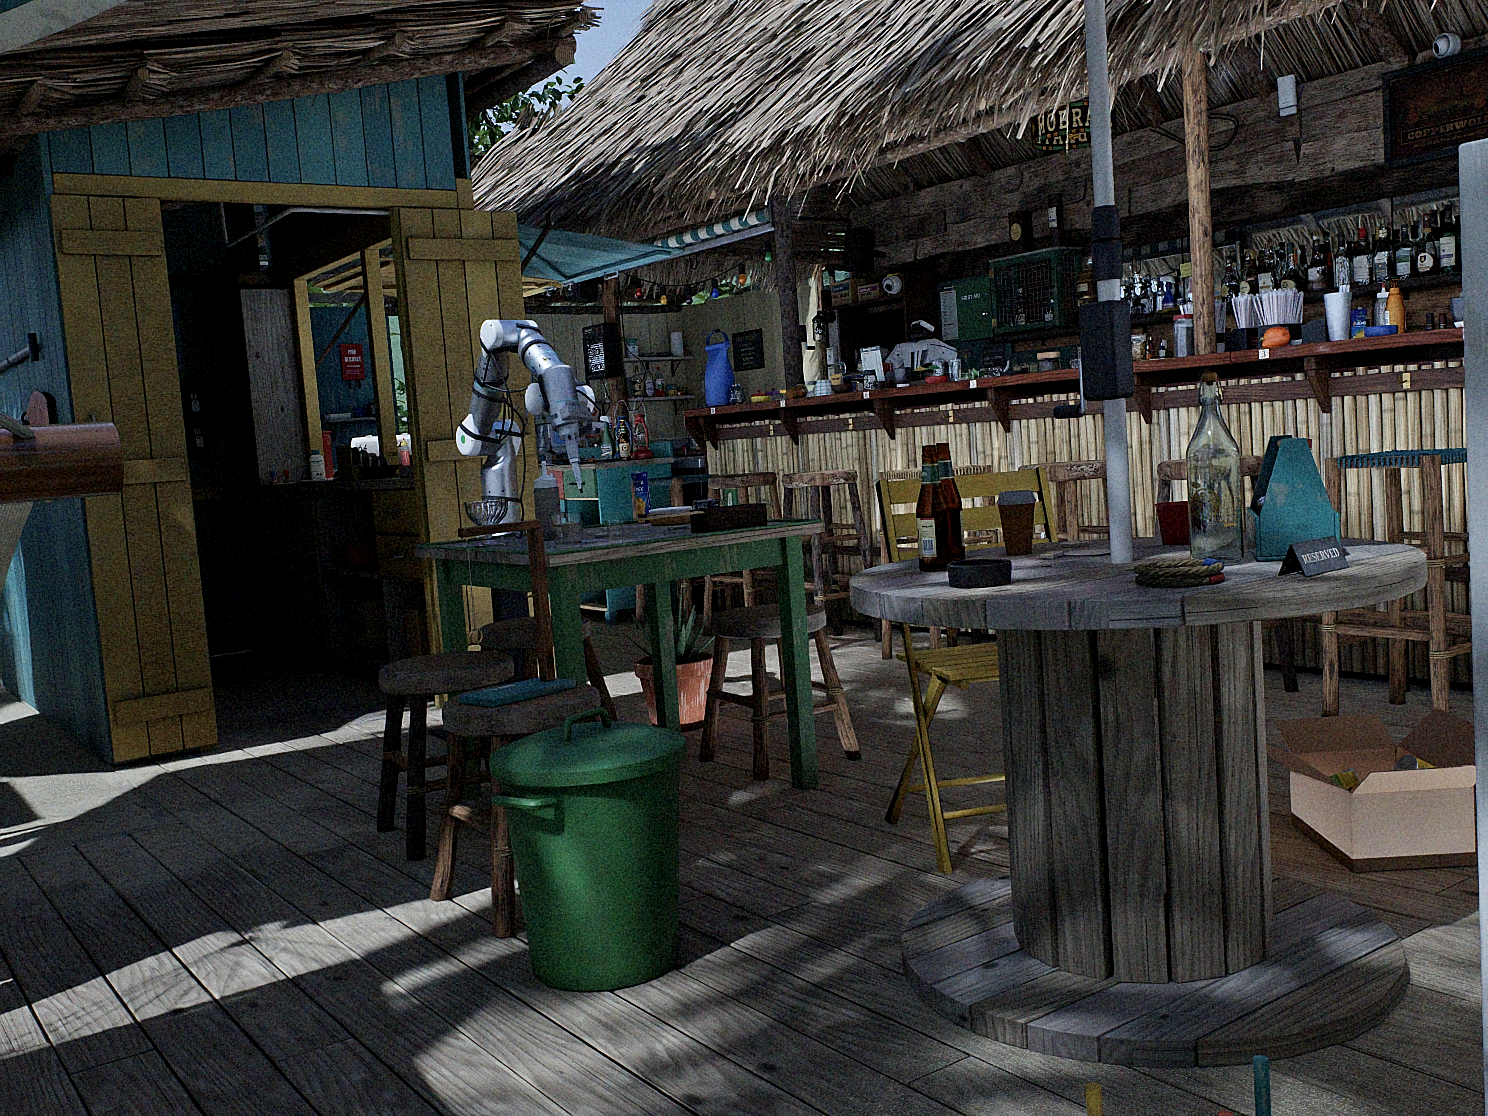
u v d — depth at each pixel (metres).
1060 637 2.269
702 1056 2.218
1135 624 1.960
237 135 4.969
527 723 2.868
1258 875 2.308
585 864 2.468
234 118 4.961
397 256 5.331
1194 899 2.249
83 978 2.774
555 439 9.954
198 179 4.896
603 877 2.474
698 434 7.756
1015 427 5.884
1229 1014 2.129
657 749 2.516
